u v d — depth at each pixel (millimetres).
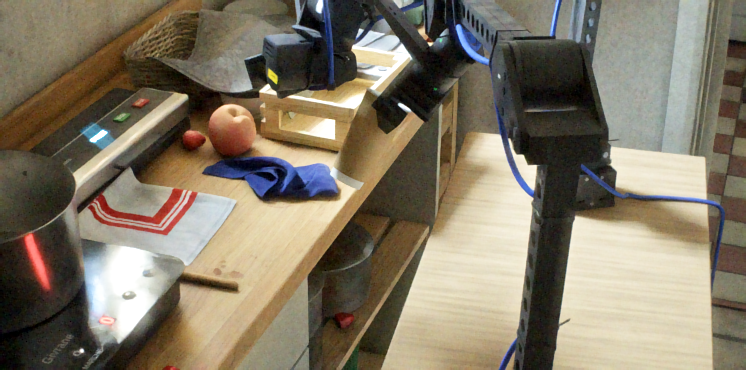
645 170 2155
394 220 2624
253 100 2067
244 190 1884
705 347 1677
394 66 2105
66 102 2133
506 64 1118
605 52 2825
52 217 1601
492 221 1991
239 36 2207
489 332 1713
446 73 1594
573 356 1662
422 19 2629
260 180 1881
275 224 1792
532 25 2859
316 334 2078
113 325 1450
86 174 1775
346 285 2264
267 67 1717
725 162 3919
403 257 2478
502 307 1769
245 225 1789
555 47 1131
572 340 1695
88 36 2200
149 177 1920
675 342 1688
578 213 2016
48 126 2085
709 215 3605
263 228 1781
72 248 1474
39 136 2050
